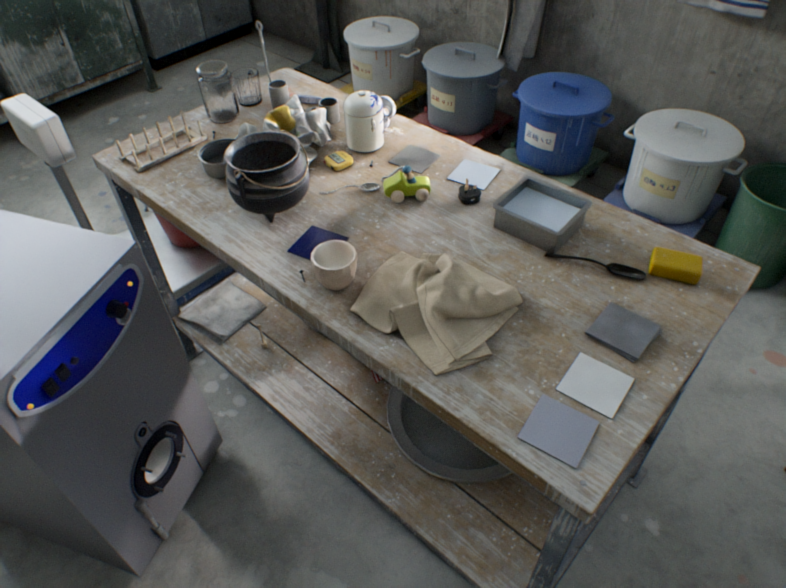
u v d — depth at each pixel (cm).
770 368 206.3
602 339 107.6
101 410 130.3
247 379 183.4
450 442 165.1
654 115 241.8
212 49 413.6
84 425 126.2
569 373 103.5
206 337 196.2
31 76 316.6
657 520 170.2
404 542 168.2
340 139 161.8
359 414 173.1
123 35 342.2
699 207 237.7
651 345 107.7
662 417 155.9
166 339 147.7
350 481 181.9
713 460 182.7
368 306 114.5
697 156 219.9
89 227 212.9
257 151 140.1
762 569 159.9
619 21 255.8
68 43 322.5
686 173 224.5
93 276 121.5
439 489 155.9
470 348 106.7
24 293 118.6
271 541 169.7
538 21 278.7
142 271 133.3
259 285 127.1
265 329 197.8
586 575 160.3
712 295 116.0
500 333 111.0
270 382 182.3
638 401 99.4
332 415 173.1
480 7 298.9
